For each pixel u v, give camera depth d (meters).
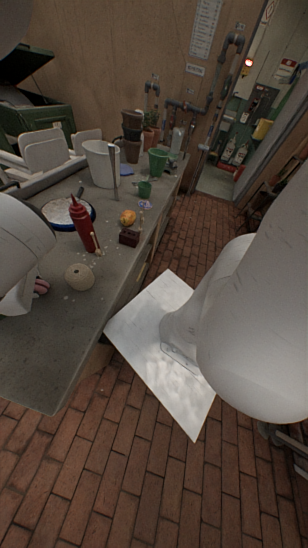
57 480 0.669
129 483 0.699
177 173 1.041
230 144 3.515
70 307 0.379
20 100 1.745
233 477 0.767
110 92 1.905
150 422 0.832
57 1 1.479
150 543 0.621
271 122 2.501
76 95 2.033
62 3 1.480
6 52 0.059
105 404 0.842
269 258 0.089
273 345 0.092
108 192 0.733
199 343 0.147
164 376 0.389
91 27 1.544
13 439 0.713
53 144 1.093
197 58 1.503
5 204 0.154
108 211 0.643
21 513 0.608
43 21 1.606
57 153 1.164
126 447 0.762
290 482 0.793
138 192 0.745
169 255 1.632
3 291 0.157
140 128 0.858
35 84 2.071
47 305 0.372
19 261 0.162
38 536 0.586
